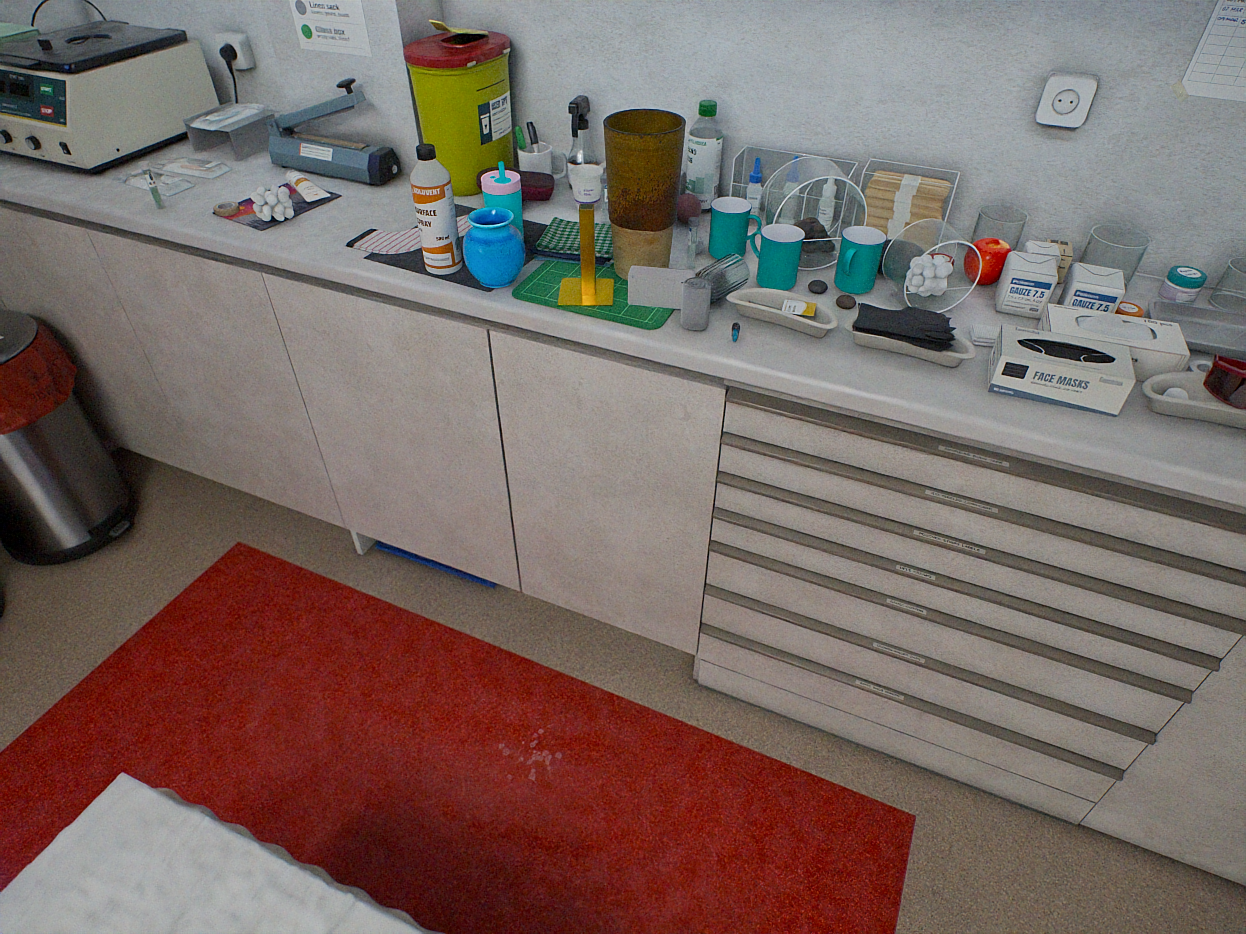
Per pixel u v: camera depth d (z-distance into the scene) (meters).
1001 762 1.667
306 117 1.812
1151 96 1.345
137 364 2.112
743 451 1.432
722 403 1.384
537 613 2.134
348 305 1.626
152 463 2.590
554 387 1.528
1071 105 1.374
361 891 0.991
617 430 1.530
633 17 1.611
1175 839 1.605
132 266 1.850
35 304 2.138
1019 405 1.198
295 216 1.699
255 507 2.437
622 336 1.348
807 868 1.637
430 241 1.451
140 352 2.069
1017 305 1.385
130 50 1.859
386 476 1.954
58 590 2.183
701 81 1.634
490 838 1.679
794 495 1.440
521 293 1.442
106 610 2.131
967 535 1.342
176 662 2.008
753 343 1.326
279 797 1.743
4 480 2.044
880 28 1.446
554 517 1.779
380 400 1.777
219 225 1.662
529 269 1.521
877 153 1.579
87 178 1.852
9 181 1.835
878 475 1.339
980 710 1.595
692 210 1.643
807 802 1.743
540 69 1.760
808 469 1.396
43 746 1.831
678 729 1.875
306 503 2.199
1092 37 1.328
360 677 1.978
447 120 1.668
